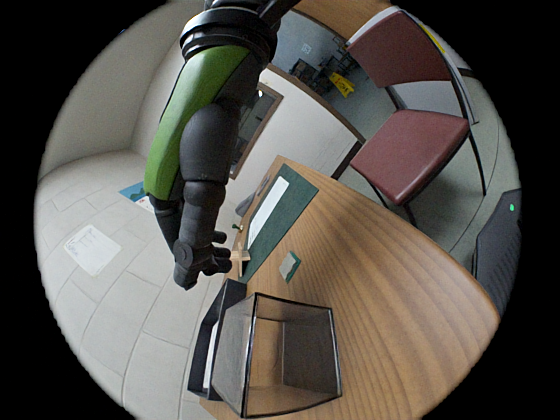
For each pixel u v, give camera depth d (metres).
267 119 1.153
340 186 0.184
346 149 1.349
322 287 0.132
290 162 0.555
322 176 0.246
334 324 0.098
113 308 0.272
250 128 9.315
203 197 0.059
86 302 0.191
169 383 0.212
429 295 0.051
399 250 0.082
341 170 1.458
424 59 0.110
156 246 0.608
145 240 0.584
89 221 0.379
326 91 4.929
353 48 0.279
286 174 0.504
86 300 0.195
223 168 0.062
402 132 0.381
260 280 0.275
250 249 0.458
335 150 1.350
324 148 1.336
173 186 0.059
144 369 0.197
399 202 0.340
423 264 0.062
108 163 0.706
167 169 0.054
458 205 0.389
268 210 0.484
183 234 0.062
